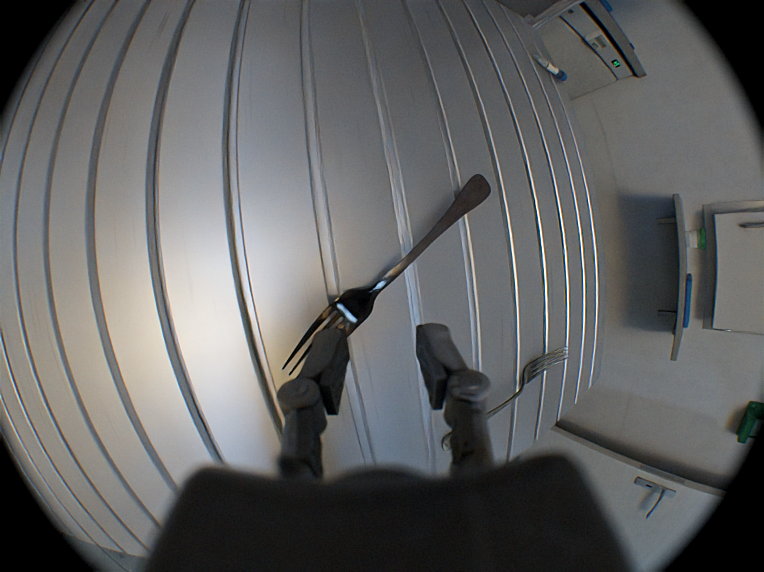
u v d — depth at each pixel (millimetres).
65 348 89
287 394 64
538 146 259
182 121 125
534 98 265
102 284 107
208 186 137
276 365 157
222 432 140
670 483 278
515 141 241
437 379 70
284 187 156
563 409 304
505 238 231
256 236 151
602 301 340
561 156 283
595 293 331
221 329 143
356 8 168
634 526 331
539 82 281
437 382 70
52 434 65
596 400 824
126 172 111
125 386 120
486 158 222
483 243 219
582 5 264
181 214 131
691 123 292
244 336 149
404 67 188
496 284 227
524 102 254
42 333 77
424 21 197
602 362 811
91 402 96
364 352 179
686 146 346
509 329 236
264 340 154
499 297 229
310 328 162
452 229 206
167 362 128
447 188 204
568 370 297
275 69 147
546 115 274
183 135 127
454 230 207
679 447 363
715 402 266
